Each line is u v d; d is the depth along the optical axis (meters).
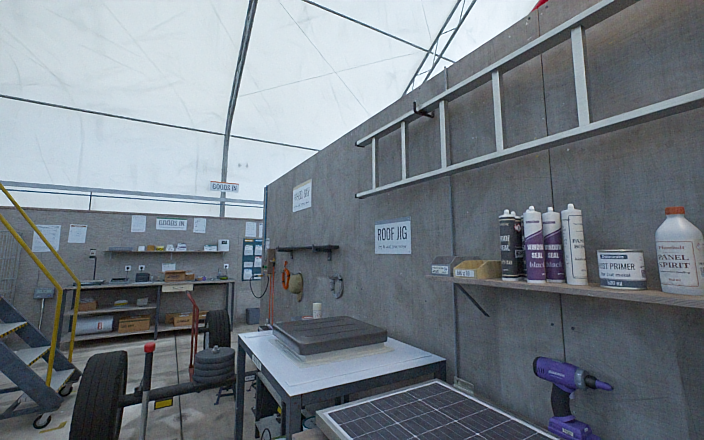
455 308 1.401
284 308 3.415
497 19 6.912
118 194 5.909
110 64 5.497
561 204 1.057
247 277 6.514
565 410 0.911
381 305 1.900
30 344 3.065
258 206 7.207
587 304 0.973
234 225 6.520
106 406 2.002
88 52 5.284
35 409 2.592
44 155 5.454
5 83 5.186
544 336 1.076
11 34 4.868
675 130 0.830
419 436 0.850
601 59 0.984
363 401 1.050
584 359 0.971
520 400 1.134
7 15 4.702
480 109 1.367
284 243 3.546
